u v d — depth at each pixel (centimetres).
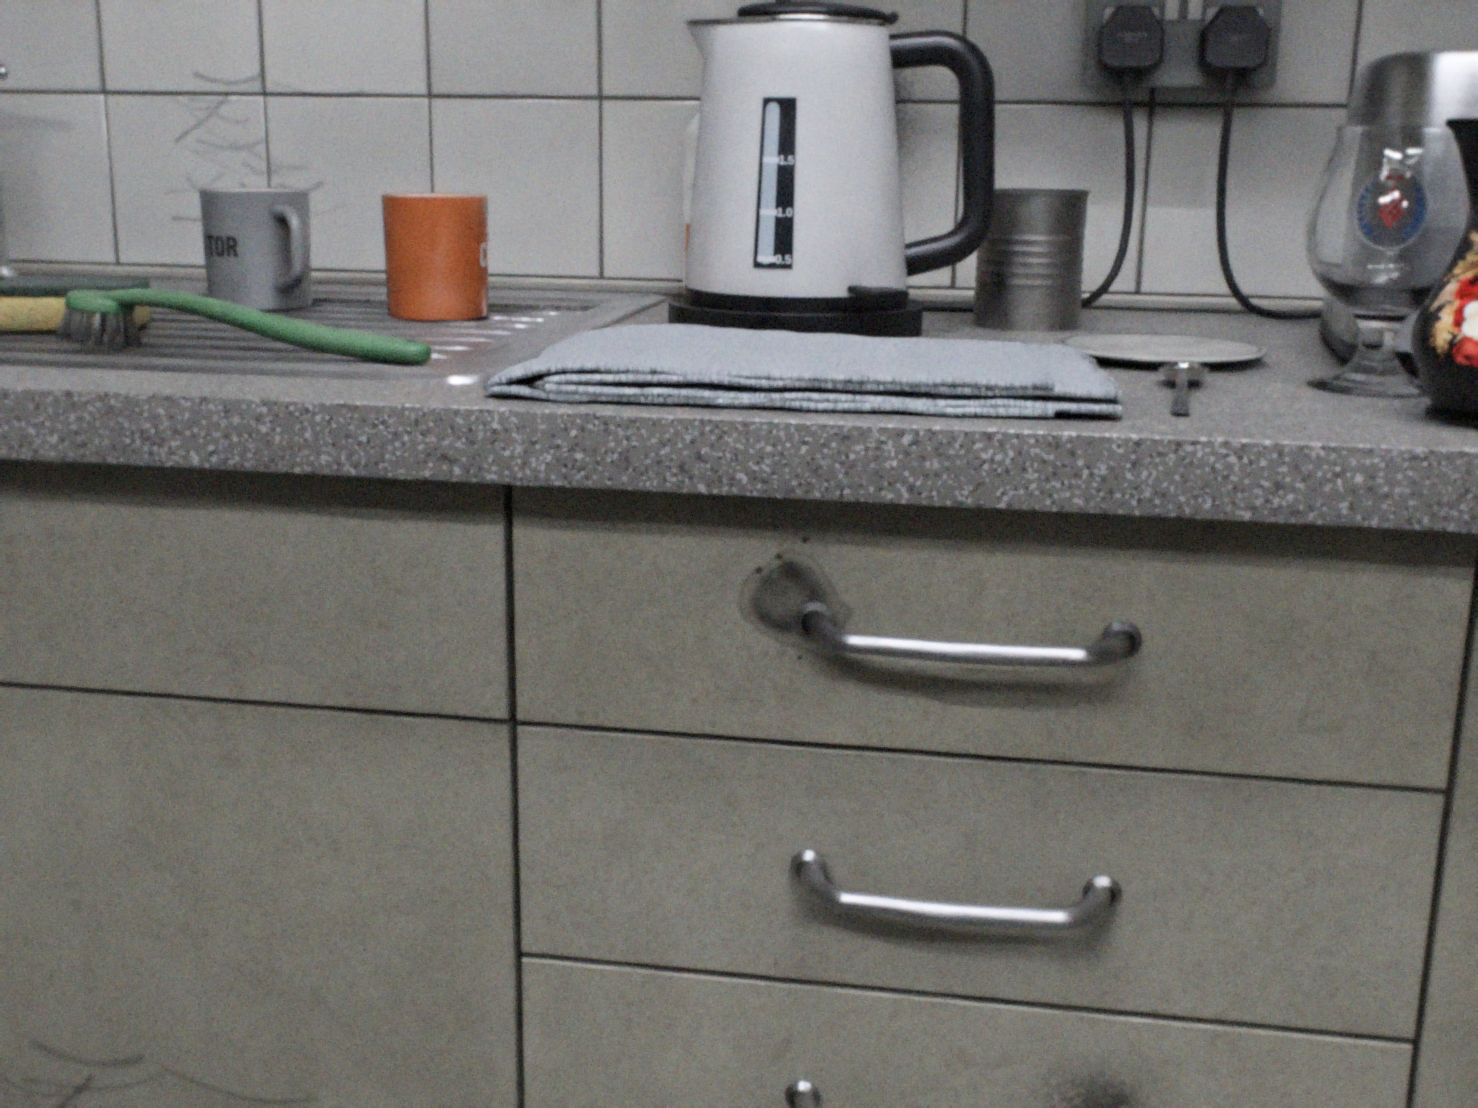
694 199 113.4
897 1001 92.3
